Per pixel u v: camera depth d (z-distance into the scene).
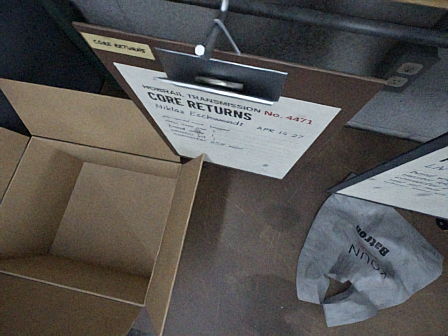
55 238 0.675
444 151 0.215
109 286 0.505
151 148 0.504
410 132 0.712
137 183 0.714
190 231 0.673
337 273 0.571
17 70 0.560
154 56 0.191
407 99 0.584
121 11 0.551
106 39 0.185
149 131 0.471
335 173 0.709
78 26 0.180
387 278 0.576
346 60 0.518
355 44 0.475
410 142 0.730
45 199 0.619
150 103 0.276
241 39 0.536
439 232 0.653
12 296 0.420
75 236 0.675
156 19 0.543
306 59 0.544
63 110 0.475
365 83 0.161
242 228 0.671
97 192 0.709
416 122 0.659
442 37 0.348
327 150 0.730
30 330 0.368
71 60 0.702
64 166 0.663
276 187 0.702
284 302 0.615
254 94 0.203
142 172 0.716
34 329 0.371
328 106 0.195
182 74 0.202
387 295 0.604
